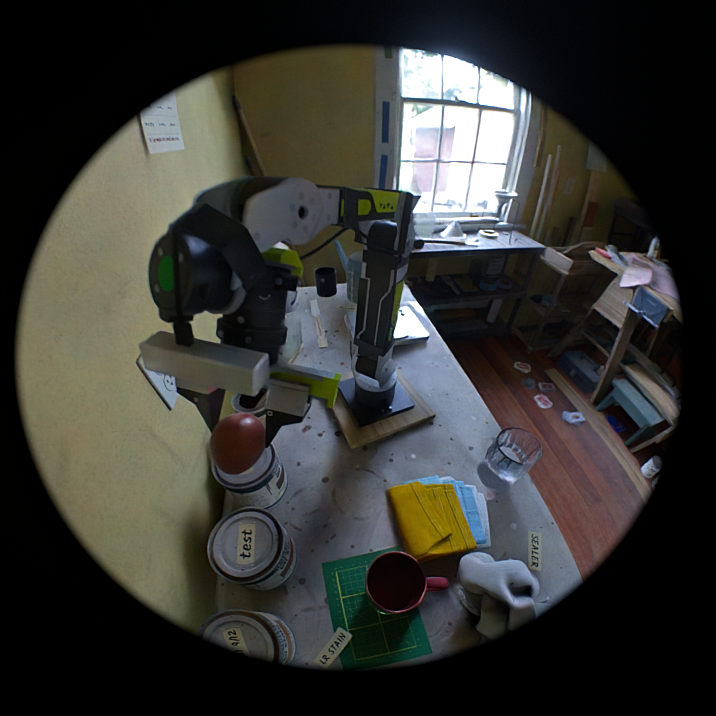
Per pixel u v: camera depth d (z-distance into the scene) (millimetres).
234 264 196
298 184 214
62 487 215
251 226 196
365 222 430
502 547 452
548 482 1234
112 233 337
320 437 637
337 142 1348
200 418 562
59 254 244
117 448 310
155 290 204
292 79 1119
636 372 1339
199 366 192
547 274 1775
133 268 386
